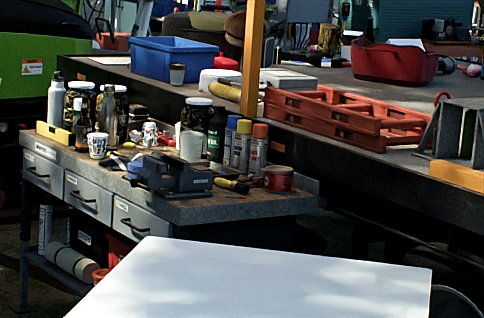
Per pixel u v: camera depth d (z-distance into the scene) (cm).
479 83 597.4
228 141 442.6
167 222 388.3
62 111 482.6
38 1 629.1
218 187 413.1
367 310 318.1
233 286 330.6
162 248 362.6
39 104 636.2
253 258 358.5
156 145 477.0
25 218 496.6
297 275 344.6
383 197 382.3
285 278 341.0
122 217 415.1
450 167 362.3
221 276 338.8
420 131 419.1
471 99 394.5
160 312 305.5
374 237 407.4
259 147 427.4
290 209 405.6
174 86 519.7
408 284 343.4
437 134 397.8
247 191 405.7
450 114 392.4
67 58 580.5
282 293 327.4
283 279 340.0
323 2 1297.5
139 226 404.7
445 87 574.7
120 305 308.8
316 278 343.0
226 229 399.0
